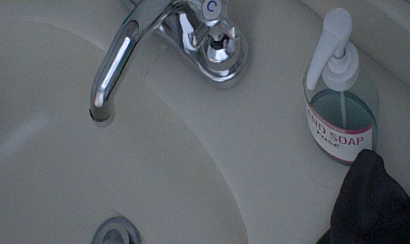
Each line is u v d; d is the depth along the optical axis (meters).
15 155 1.083
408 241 0.809
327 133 0.818
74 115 1.077
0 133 1.079
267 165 0.872
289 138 0.877
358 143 0.813
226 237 0.977
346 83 0.762
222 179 0.894
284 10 0.923
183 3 0.879
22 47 1.018
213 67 0.891
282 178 0.865
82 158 1.071
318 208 0.848
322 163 0.862
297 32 0.912
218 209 0.966
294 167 0.866
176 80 0.921
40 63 1.037
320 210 0.847
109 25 0.957
